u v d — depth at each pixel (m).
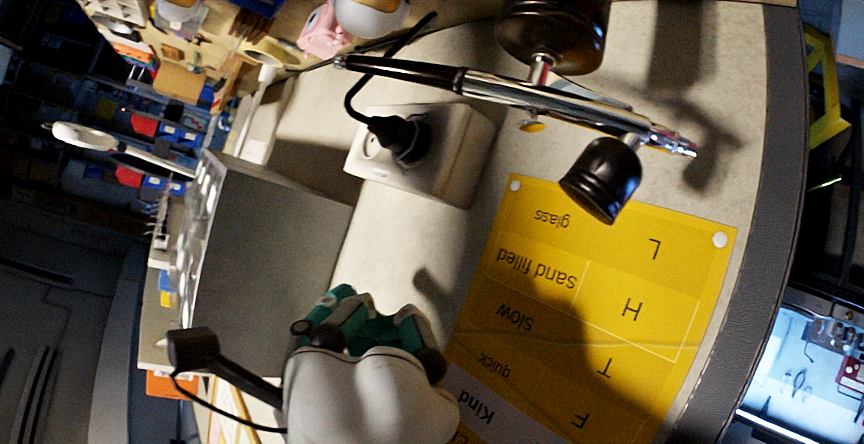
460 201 0.285
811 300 0.711
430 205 0.333
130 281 2.630
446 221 0.313
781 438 0.806
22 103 2.068
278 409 0.156
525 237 0.249
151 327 0.874
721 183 0.155
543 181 0.248
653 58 0.198
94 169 2.885
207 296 0.341
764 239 0.129
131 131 3.212
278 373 0.416
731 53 0.153
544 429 0.199
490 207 0.281
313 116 0.628
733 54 0.152
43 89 2.286
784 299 0.800
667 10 0.190
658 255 0.177
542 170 0.252
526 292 0.238
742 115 0.148
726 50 0.156
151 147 3.269
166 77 1.017
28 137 2.300
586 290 0.206
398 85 0.429
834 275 0.925
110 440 1.062
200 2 0.270
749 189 0.141
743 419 0.996
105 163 3.084
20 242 2.209
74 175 2.708
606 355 0.185
